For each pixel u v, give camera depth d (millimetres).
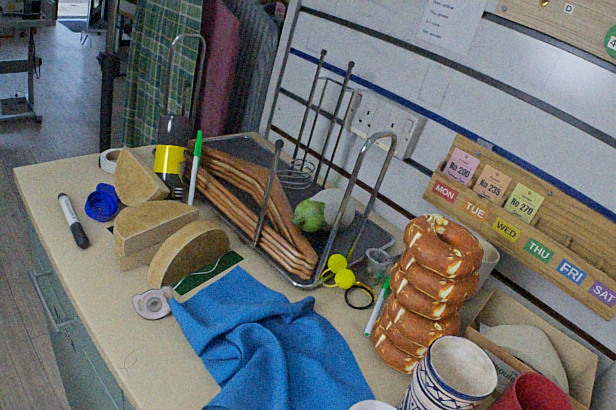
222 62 969
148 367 409
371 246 705
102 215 578
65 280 474
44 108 2806
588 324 586
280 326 507
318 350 490
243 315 465
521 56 578
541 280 633
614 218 543
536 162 602
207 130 1074
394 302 474
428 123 719
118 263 508
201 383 412
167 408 375
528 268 646
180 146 643
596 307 539
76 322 543
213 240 557
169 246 503
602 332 571
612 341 560
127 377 391
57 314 670
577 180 562
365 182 847
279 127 987
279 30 1180
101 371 511
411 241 429
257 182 714
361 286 611
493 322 594
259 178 713
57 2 5340
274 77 959
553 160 582
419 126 713
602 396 502
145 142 1193
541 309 641
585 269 543
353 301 590
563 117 568
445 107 689
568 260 560
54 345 853
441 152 715
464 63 646
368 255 624
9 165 2080
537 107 580
